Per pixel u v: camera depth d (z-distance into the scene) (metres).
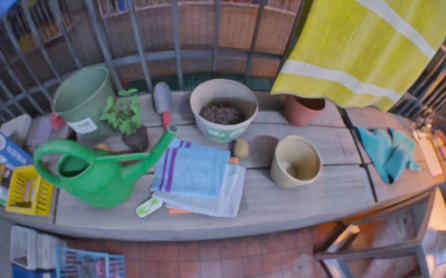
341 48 0.183
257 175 0.494
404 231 1.400
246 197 0.468
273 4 1.723
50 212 0.399
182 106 0.573
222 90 0.534
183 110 0.566
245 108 0.542
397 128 0.662
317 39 0.181
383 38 0.142
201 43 2.332
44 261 0.835
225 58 2.561
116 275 1.091
